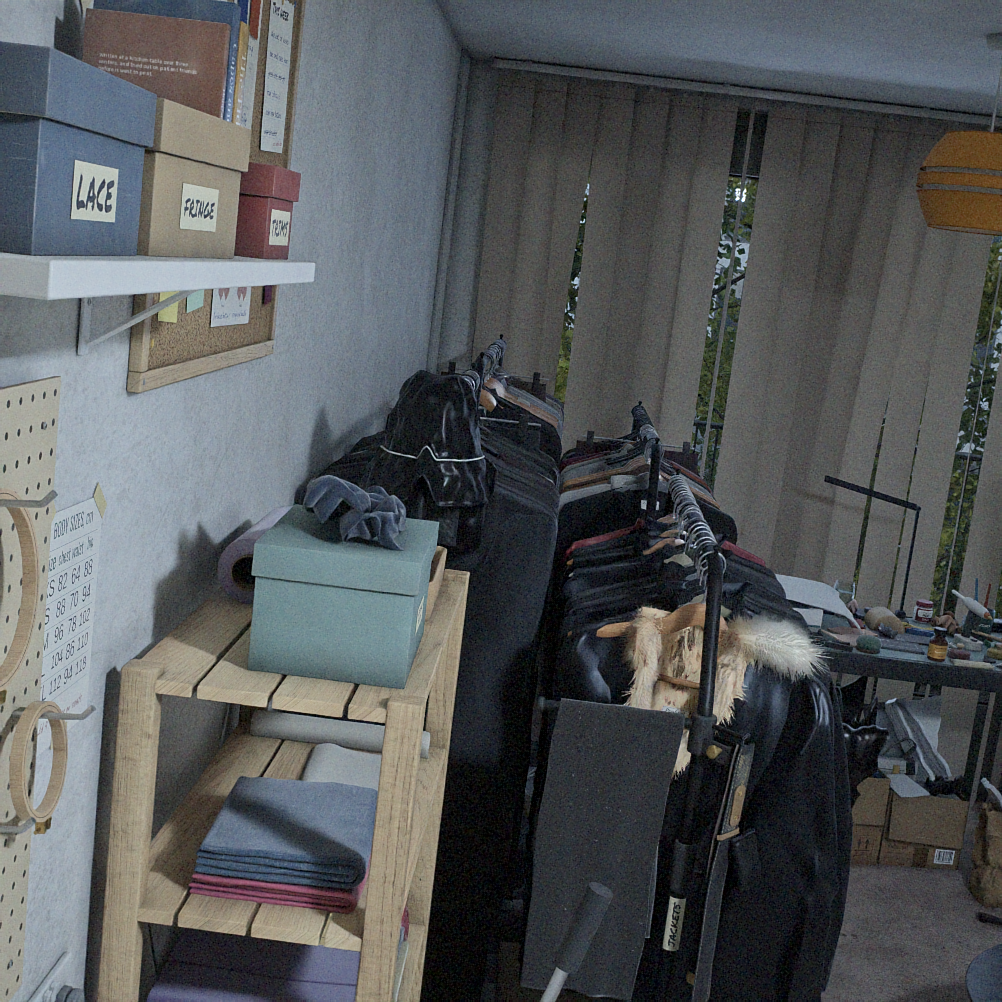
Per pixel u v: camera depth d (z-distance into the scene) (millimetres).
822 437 4950
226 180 1116
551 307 4913
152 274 879
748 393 4916
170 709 1883
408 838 1571
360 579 1602
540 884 2290
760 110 4886
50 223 758
